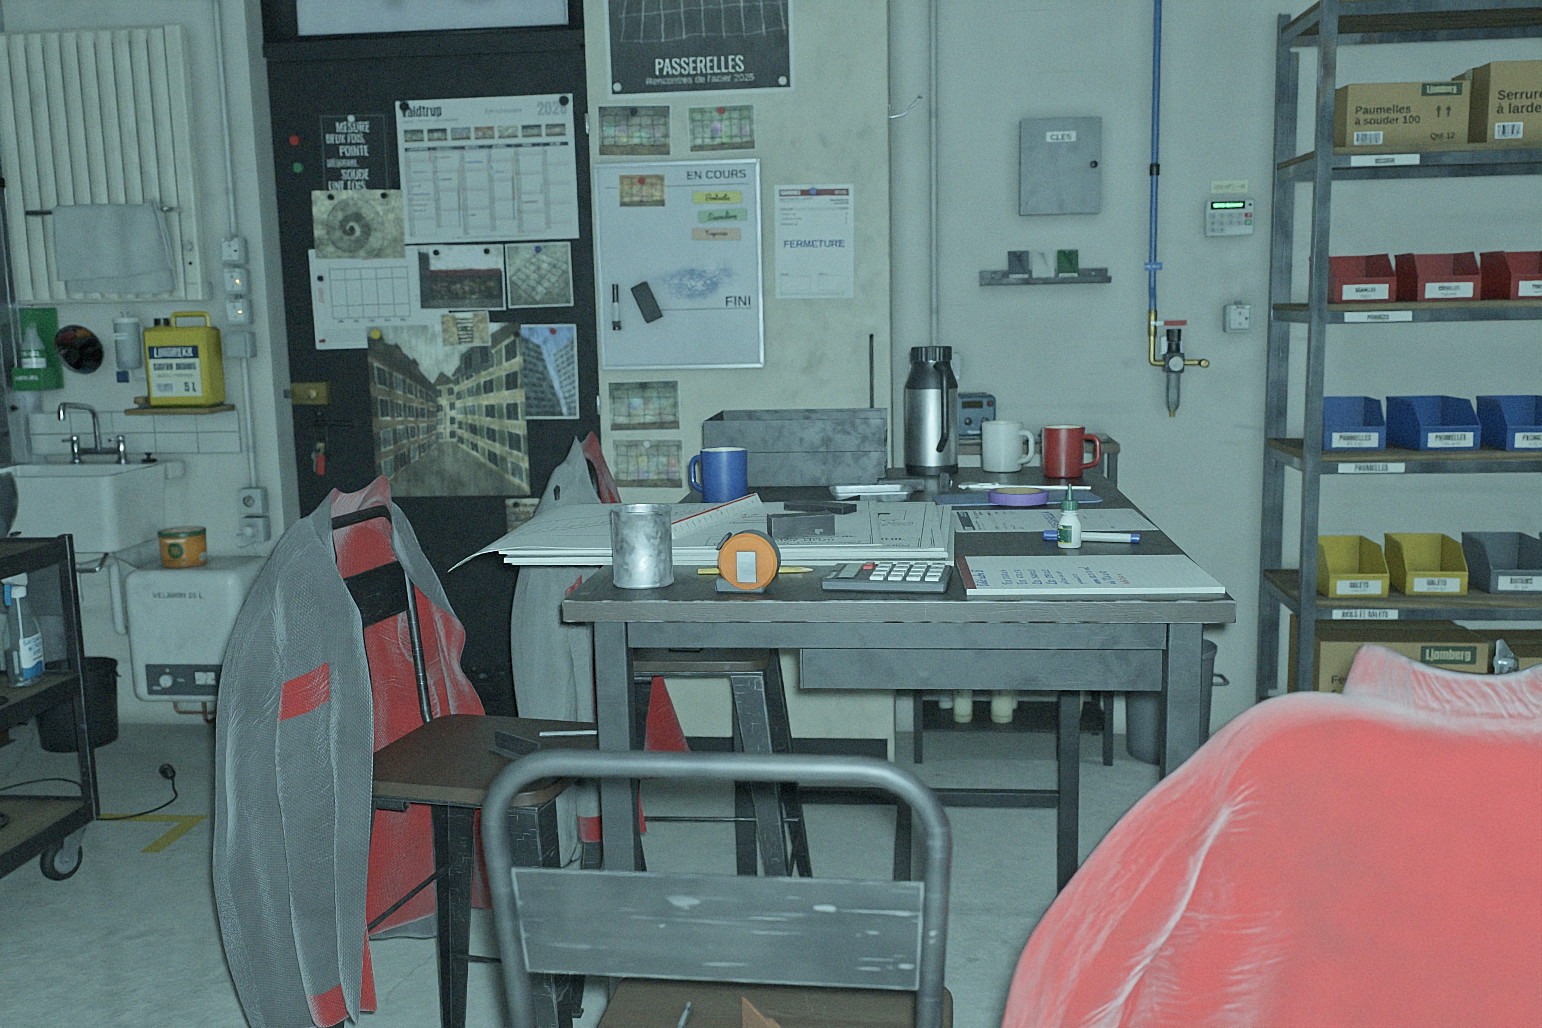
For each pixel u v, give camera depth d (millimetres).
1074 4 3858
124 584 4069
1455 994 933
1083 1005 963
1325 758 948
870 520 2056
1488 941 921
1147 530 2053
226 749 1893
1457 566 3699
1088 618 1593
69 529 3960
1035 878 3135
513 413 4212
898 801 2877
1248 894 972
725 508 2103
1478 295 3533
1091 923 969
